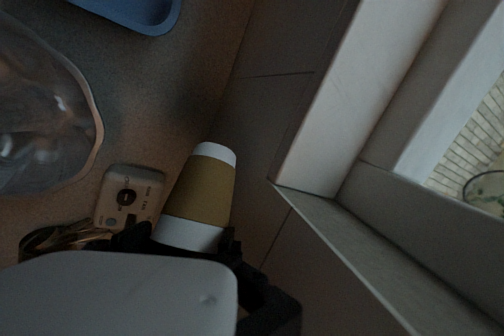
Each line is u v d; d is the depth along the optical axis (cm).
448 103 15.0
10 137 32.1
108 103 35.7
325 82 14.4
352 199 18.2
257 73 26.8
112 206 36.8
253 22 35.2
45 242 35.8
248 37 35.7
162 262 8.7
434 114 15.0
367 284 8.5
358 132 17.4
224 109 37.8
